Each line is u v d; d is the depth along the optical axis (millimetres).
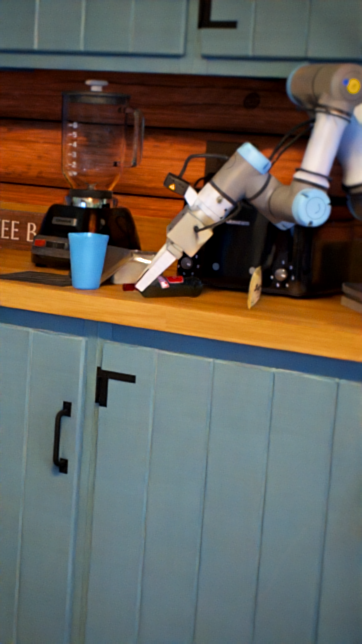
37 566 2942
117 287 2923
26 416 2926
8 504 2971
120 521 2813
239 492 2652
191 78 3354
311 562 2580
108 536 2833
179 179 2714
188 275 3011
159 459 2747
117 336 2802
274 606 2632
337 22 2771
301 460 2573
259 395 2610
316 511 2565
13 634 2997
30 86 3615
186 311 2653
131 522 2798
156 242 3423
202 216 2713
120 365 2779
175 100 3377
